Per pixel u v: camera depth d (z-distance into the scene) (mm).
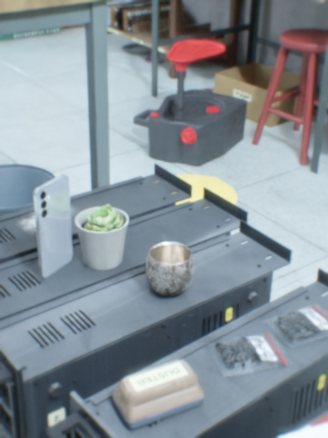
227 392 948
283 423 1019
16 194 2046
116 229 1170
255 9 3623
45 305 1105
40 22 1465
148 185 1489
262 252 1263
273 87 2799
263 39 3634
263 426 984
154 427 891
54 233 1161
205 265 1221
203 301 1130
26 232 1307
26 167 2014
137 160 2769
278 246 1246
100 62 1582
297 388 1006
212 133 2703
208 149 2722
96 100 1616
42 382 982
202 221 1357
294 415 1033
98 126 1648
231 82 3189
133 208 1398
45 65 3821
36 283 1163
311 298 1142
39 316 1085
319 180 2644
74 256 1238
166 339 1111
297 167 2742
